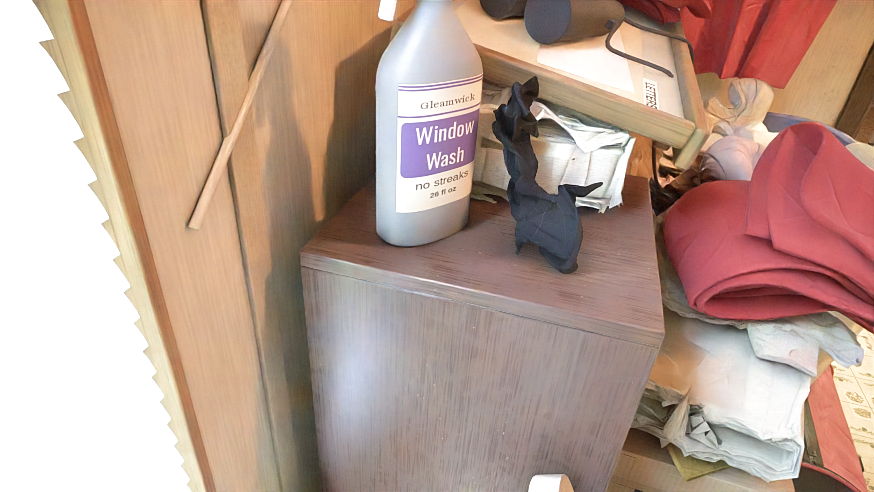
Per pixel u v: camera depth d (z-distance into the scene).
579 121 0.547
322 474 0.640
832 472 0.907
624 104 0.499
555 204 0.473
